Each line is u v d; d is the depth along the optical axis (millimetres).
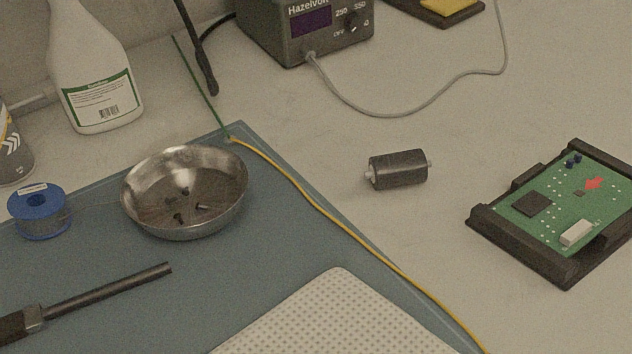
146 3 808
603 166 572
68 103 657
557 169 573
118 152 668
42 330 511
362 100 703
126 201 571
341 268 520
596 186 555
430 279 522
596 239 532
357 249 548
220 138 669
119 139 684
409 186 601
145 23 824
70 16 602
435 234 557
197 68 772
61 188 587
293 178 617
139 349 492
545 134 641
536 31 778
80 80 639
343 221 572
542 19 797
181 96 732
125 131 693
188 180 611
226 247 560
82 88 645
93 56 631
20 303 532
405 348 462
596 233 517
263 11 729
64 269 555
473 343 475
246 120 692
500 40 770
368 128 667
